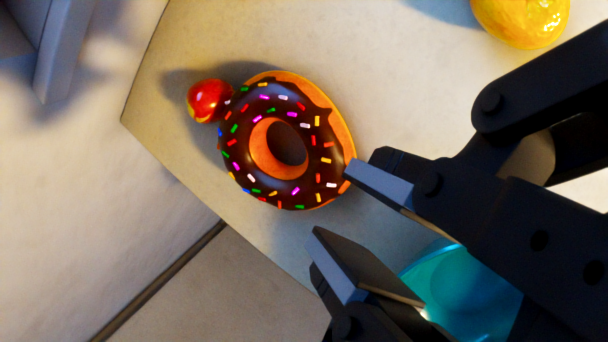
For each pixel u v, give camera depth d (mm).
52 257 342
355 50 234
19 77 166
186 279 1076
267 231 307
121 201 452
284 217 296
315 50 243
